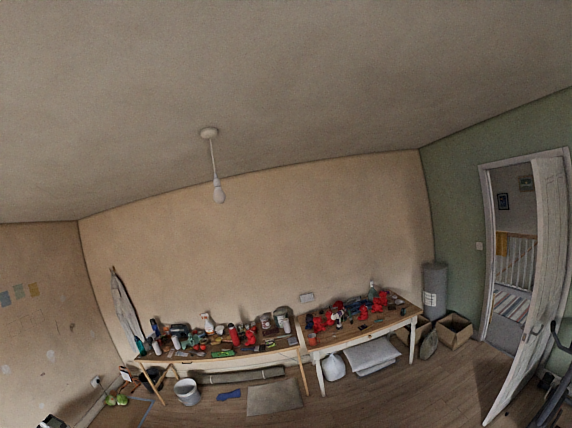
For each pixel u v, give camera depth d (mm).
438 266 2025
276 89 697
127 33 260
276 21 365
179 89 549
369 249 2198
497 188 2650
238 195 2084
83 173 855
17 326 694
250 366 2131
